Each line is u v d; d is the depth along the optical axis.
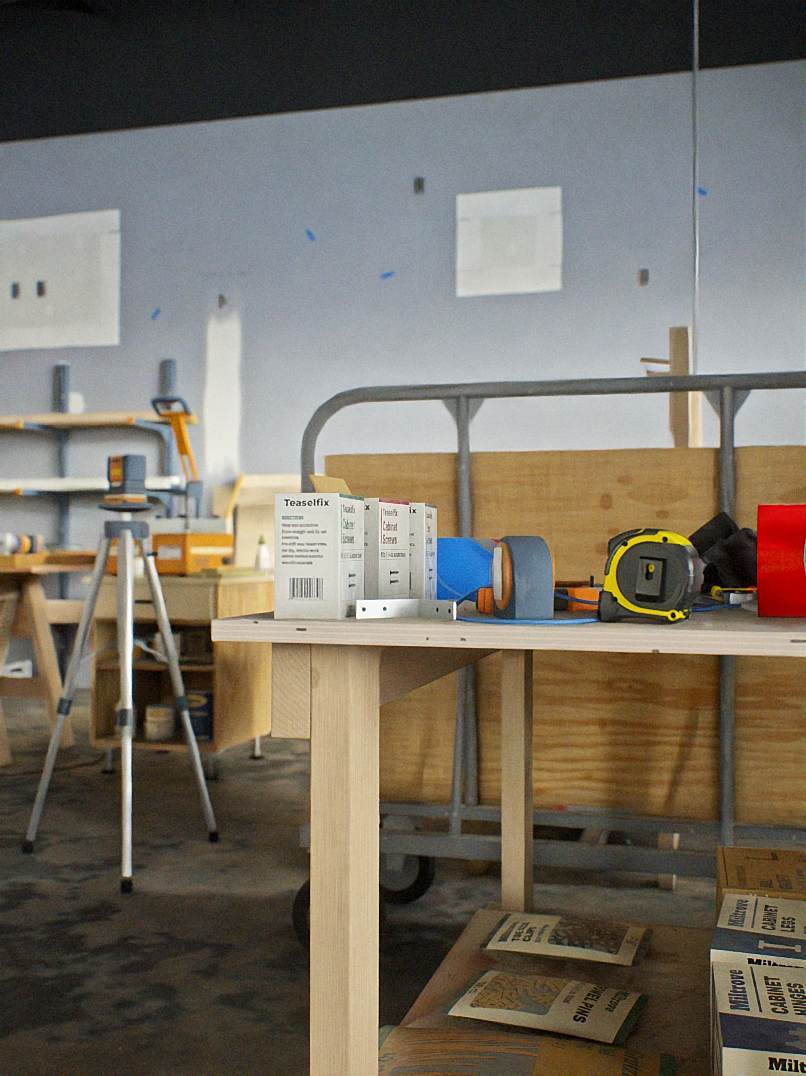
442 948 2.516
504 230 6.384
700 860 2.197
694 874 2.200
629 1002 1.486
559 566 2.418
